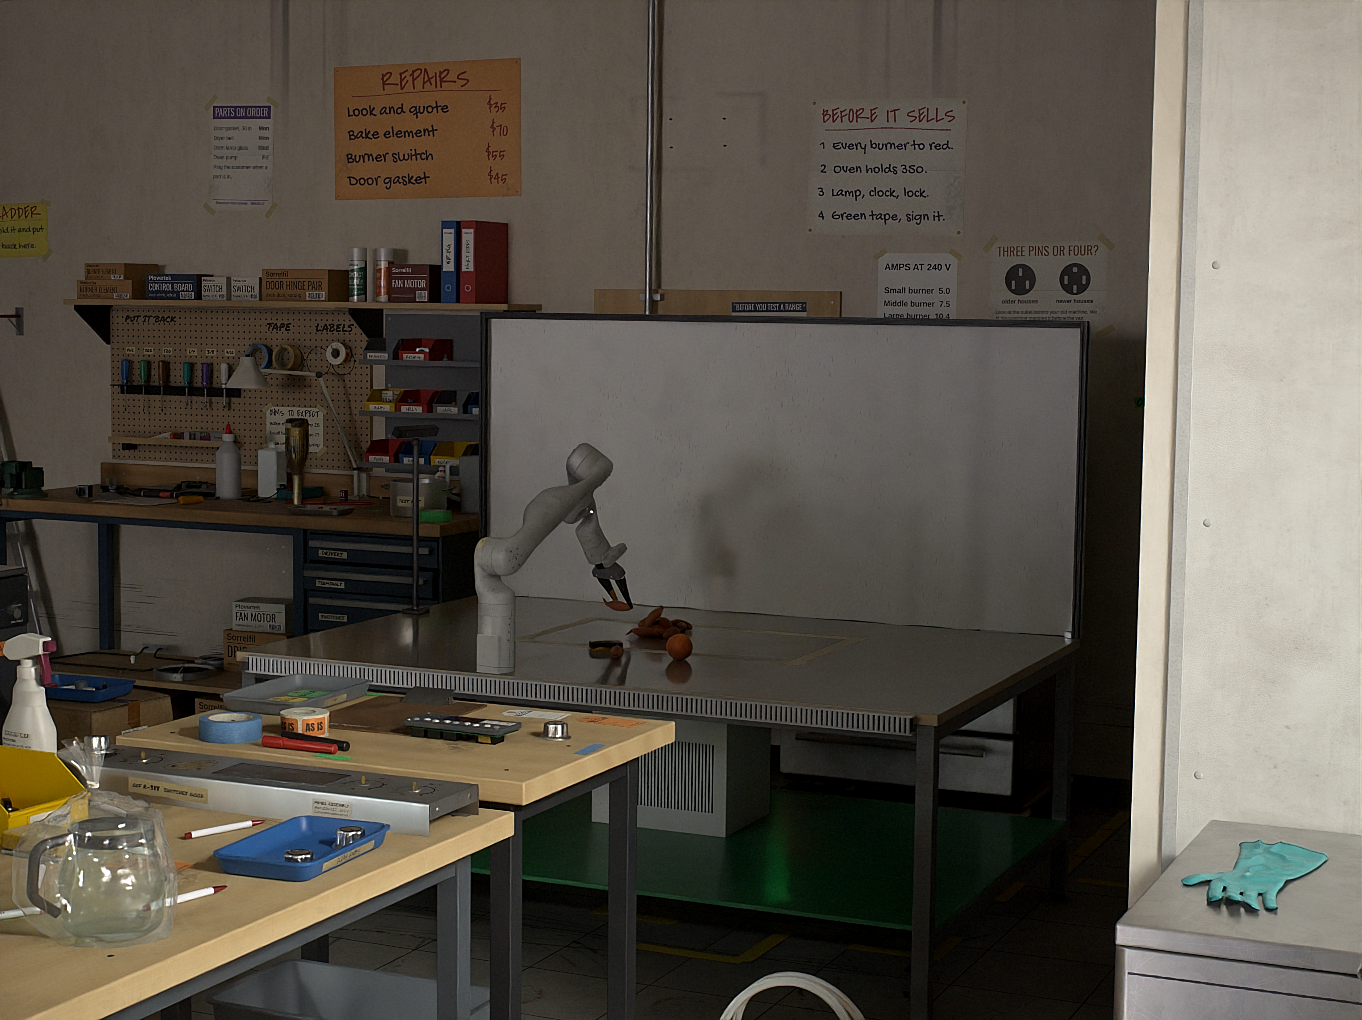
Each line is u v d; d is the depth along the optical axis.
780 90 7.638
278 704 4.002
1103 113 7.186
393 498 7.708
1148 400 3.303
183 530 8.828
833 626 6.322
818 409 6.432
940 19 7.384
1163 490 3.305
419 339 8.254
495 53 8.080
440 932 3.432
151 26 8.697
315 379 8.485
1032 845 5.870
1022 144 7.305
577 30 7.937
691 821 5.957
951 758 6.701
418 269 8.048
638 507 6.717
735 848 5.802
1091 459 7.295
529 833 5.938
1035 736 6.830
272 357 8.485
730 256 7.765
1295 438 3.215
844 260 7.593
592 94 7.933
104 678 6.048
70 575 9.081
